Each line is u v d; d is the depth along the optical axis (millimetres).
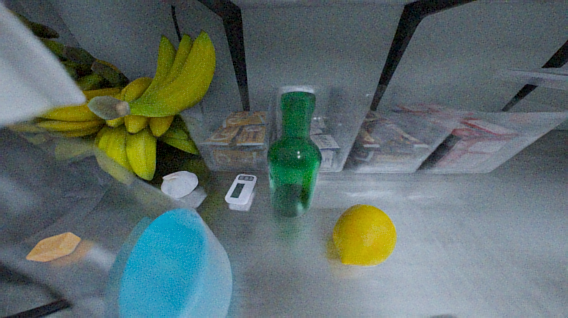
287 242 194
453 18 350
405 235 199
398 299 149
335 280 162
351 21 357
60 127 225
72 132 250
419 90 455
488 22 353
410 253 182
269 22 362
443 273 165
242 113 386
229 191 247
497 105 480
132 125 237
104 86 323
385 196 251
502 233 200
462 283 158
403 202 241
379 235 150
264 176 293
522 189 260
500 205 234
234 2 301
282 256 181
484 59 400
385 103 484
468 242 191
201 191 264
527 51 387
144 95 208
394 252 183
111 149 245
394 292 153
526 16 344
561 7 334
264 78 444
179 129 322
